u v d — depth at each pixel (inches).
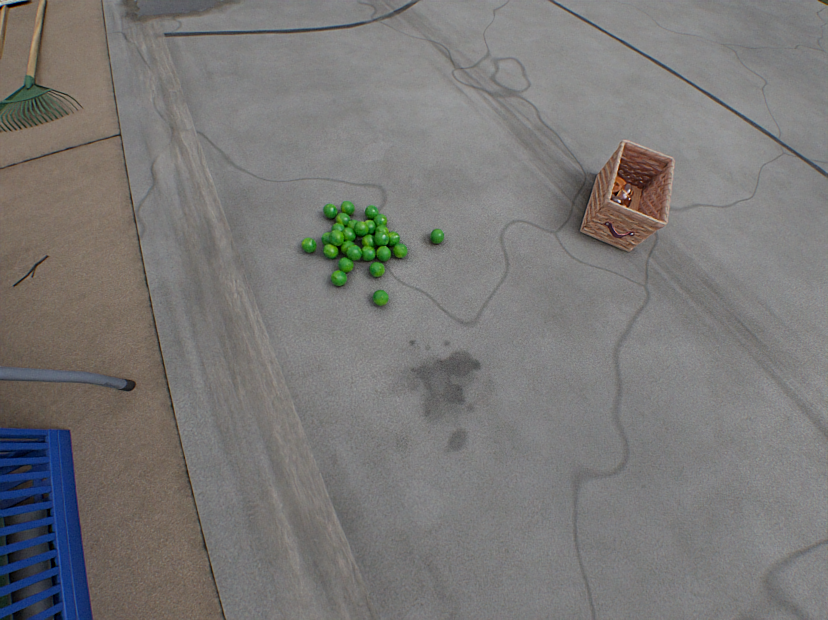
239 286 36.46
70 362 31.08
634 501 29.39
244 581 24.60
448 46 65.52
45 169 42.50
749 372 36.39
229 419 29.97
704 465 31.30
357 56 61.10
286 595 24.43
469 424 31.50
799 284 43.23
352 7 70.97
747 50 78.35
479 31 69.81
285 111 51.66
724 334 38.50
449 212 44.04
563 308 38.40
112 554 24.55
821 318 40.84
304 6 69.71
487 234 42.76
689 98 63.91
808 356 38.00
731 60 74.50
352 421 30.79
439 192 45.66
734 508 29.66
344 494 27.95
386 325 35.65
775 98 67.68
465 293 38.31
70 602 21.70
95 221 39.09
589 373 34.87
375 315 36.10
